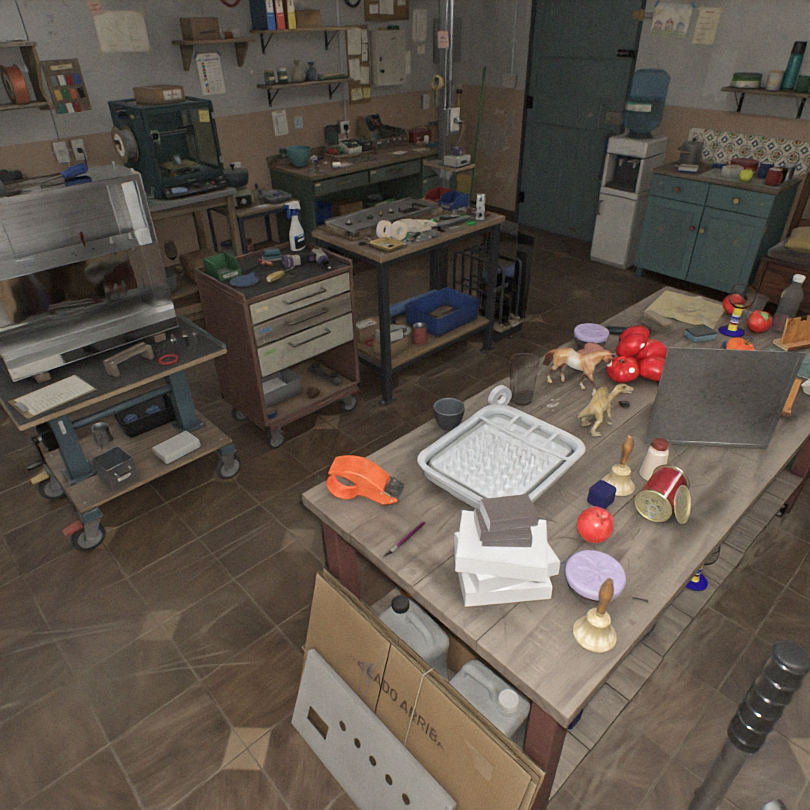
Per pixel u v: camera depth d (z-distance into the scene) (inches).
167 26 145.68
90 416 93.35
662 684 74.43
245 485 106.01
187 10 147.24
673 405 62.99
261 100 169.19
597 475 61.61
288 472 108.81
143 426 103.98
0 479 108.02
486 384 132.89
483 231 125.93
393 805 59.27
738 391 61.31
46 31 130.10
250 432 119.03
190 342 94.71
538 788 48.84
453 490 57.45
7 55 127.24
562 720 41.43
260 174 178.06
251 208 162.09
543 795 51.97
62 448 91.27
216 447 101.52
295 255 106.60
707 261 164.06
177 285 157.01
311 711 70.39
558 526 55.73
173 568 90.61
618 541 54.10
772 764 66.45
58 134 139.32
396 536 54.91
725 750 34.55
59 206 85.88
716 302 96.08
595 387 75.50
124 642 80.16
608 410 67.23
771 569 89.15
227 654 78.54
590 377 72.44
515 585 48.25
